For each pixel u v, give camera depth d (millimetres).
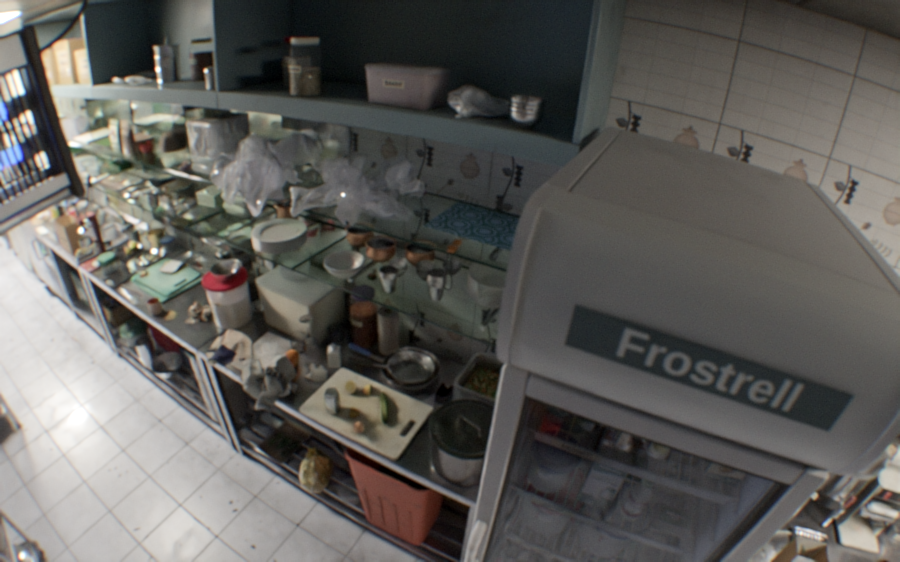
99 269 2593
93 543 1810
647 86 1316
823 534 1365
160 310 2271
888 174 1059
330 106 1357
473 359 2037
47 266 3245
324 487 2267
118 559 1782
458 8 1445
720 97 1226
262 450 2435
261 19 1602
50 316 3340
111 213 3369
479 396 1841
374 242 1945
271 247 1839
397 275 1679
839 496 1261
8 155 483
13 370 2698
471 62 1522
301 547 2092
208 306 2373
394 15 1554
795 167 1204
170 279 2523
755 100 1179
